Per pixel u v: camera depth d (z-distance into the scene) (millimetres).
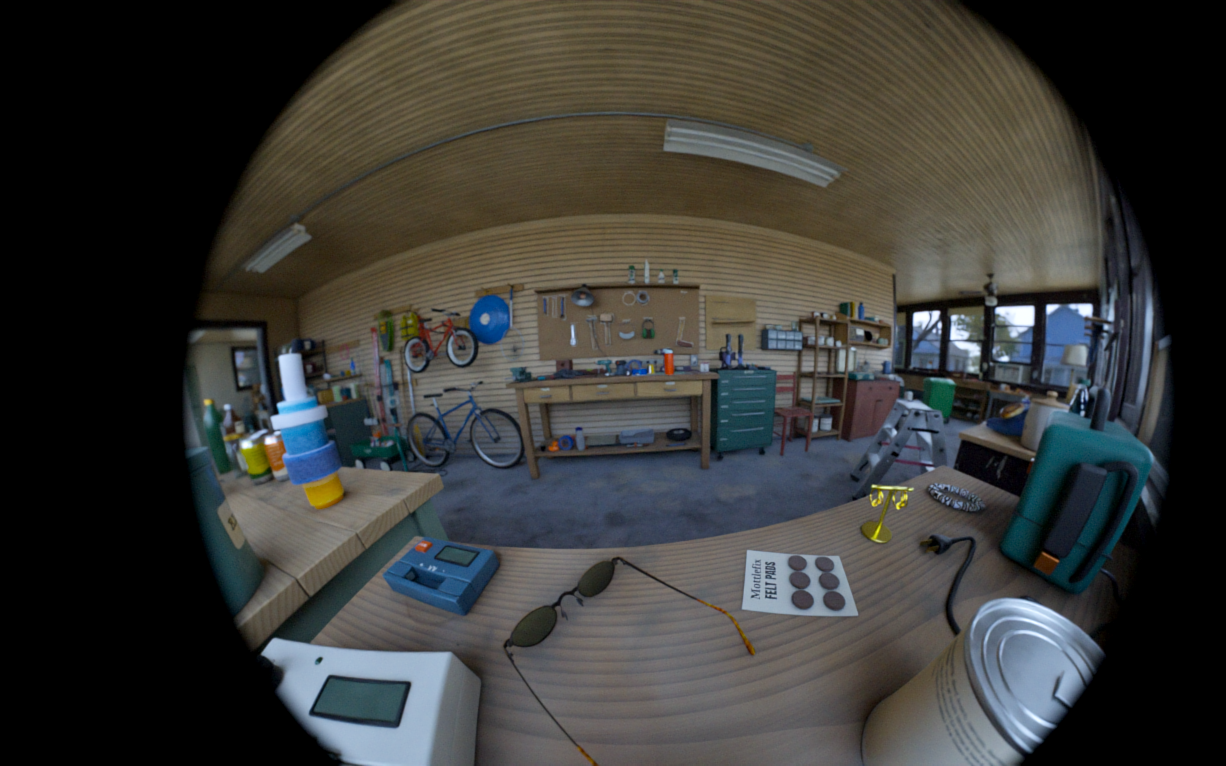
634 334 2339
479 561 168
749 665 114
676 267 2289
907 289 3452
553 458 2360
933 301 3651
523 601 157
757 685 99
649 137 1078
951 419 3226
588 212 1937
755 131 984
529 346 2197
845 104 640
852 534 232
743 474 2045
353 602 83
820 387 2881
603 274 2183
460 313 1969
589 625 146
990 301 1890
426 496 315
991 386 2411
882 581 159
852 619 132
